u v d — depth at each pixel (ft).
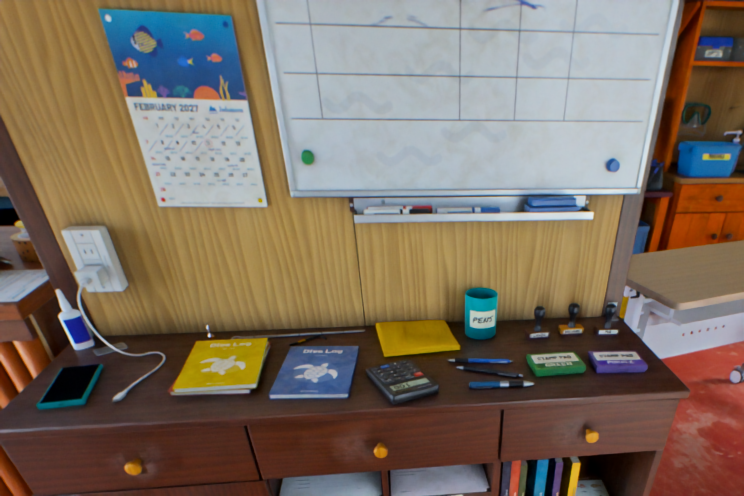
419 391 3.236
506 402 3.270
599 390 3.393
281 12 2.930
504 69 3.230
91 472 3.205
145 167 3.315
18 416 3.031
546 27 3.133
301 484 3.795
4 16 2.817
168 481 3.325
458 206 3.659
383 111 3.276
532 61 3.225
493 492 3.856
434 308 4.150
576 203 3.757
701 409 8.610
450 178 3.560
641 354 3.820
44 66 2.960
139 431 3.037
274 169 3.419
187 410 3.116
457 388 3.382
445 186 3.586
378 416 3.199
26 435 2.952
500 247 3.929
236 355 3.541
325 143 3.337
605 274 4.175
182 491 3.388
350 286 3.951
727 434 8.042
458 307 4.172
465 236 3.845
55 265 3.587
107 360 3.596
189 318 3.932
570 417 3.459
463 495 3.836
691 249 7.145
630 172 3.697
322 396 3.249
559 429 3.508
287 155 3.337
